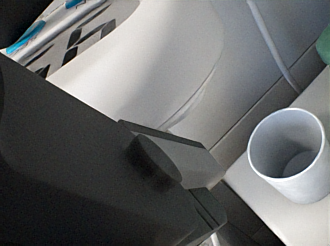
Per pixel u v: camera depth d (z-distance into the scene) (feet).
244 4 1.264
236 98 1.447
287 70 1.379
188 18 0.181
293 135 1.097
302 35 1.449
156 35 0.172
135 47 0.170
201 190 0.217
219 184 1.640
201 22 0.185
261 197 1.160
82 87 0.168
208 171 0.198
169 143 0.173
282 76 1.513
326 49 0.984
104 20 0.249
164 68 0.170
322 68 1.592
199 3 0.191
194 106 0.220
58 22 0.290
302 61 1.516
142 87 0.167
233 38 1.310
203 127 1.442
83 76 0.171
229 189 1.691
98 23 0.251
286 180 0.925
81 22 0.280
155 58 0.169
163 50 0.170
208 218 0.187
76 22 0.290
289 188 0.969
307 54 1.510
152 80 0.168
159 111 0.173
